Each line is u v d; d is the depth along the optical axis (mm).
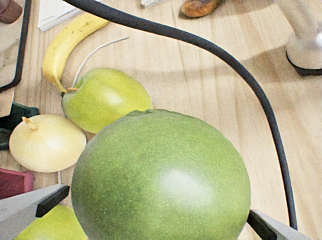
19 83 642
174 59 465
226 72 414
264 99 234
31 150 421
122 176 112
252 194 341
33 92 607
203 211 110
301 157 331
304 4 272
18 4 735
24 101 610
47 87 591
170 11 507
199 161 114
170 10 508
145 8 539
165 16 508
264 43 402
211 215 111
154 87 464
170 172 111
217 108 400
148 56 494
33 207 105
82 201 119
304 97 352
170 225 109
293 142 340
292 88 363
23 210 96
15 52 686
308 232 303
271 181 336
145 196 109
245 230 331
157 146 115
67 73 578
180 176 110
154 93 460
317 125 335
